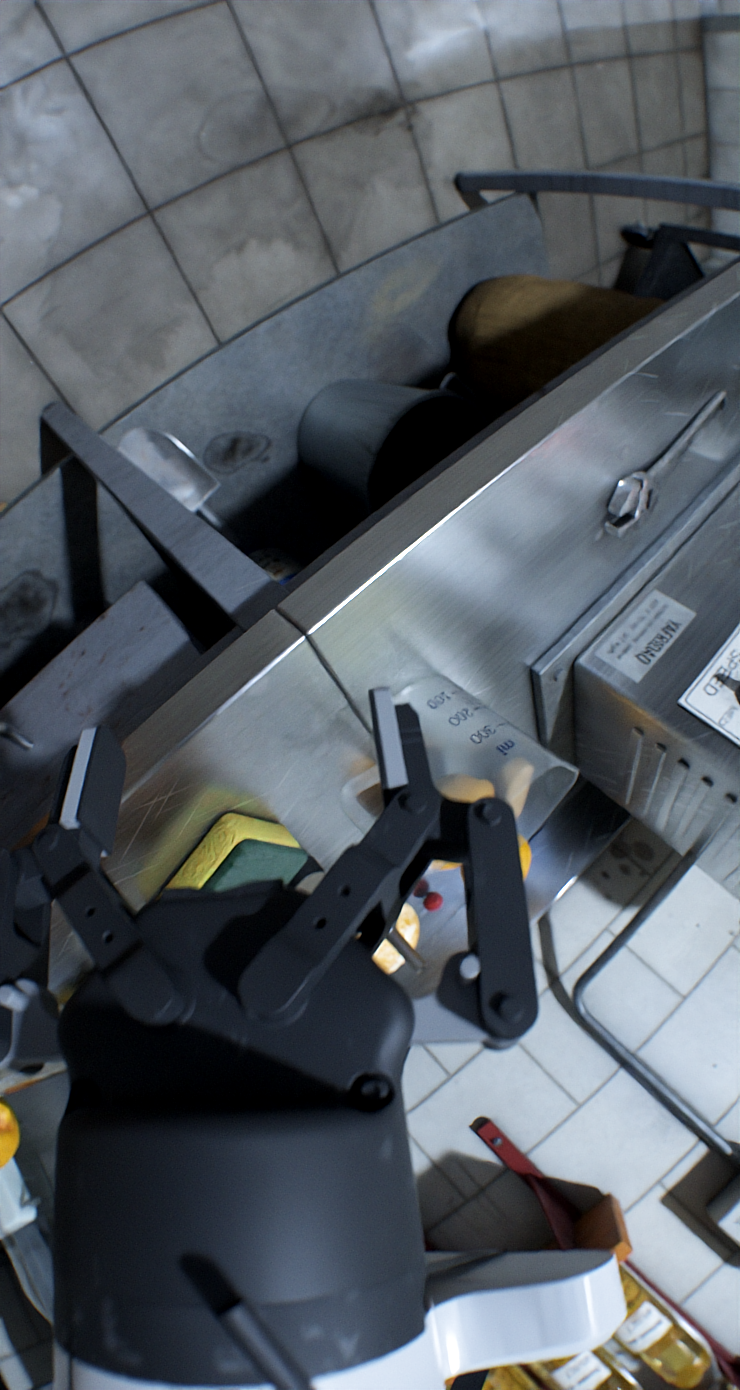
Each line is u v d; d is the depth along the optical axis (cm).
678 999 65.1
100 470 59.0
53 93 53.1
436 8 71.2
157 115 63.9
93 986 11.5
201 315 91.2
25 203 61.9
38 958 13.6
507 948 11.6
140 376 91.4
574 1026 67.8
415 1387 5.5
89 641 43.4
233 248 86.6
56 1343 5.4
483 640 42.3
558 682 52.8
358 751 40.1
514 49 84.6
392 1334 6.0
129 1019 11.0
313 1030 10.8
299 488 104.7
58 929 30.5
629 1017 66.1
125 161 66.4
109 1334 5.1
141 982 10.8
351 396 88.4
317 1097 9.7
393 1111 9.5
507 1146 60.4
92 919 12.1
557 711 56.7
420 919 71.4
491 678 46.4
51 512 77.8
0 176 57.0
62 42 48.4
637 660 49.6
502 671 46.9
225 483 94.5
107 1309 5.4
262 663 30.5
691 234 119.7
